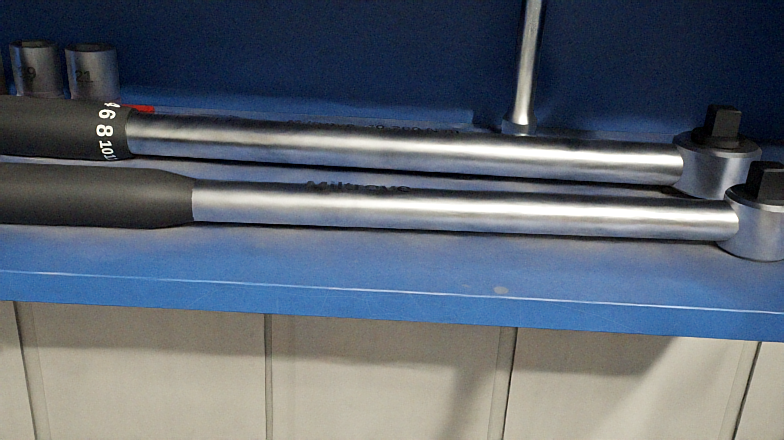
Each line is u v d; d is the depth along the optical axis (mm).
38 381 628
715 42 499
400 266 318
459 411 629
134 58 509
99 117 400
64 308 596
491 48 502
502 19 495
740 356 607
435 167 406
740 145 394
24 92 464
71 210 326
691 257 341
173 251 320
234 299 301
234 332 602
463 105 518
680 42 499
